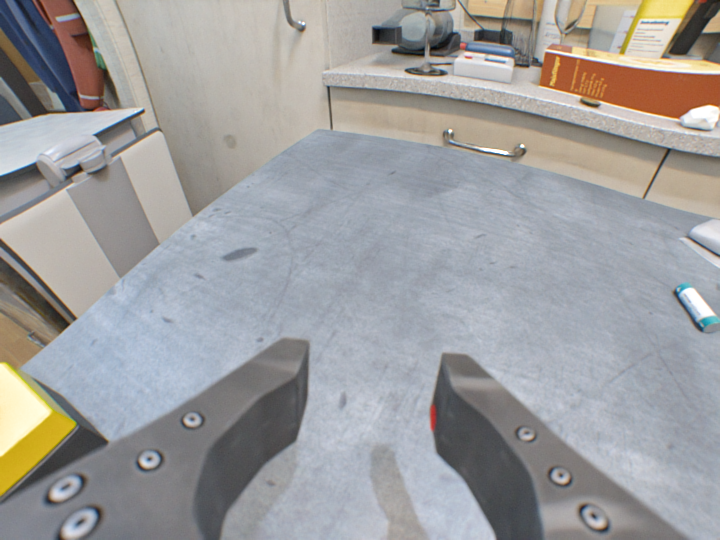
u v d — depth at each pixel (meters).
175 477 0.050
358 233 0.327
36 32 1.416
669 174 0.422
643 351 0.213
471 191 0.382
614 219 0.342
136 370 0.217
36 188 0.441
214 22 0.576
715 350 0.207
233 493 0.069
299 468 0.172
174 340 0.238
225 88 0.684
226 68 0.646
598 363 0.210
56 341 0.234
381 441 0.184
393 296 0.267
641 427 0.172
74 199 0.428
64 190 0.413
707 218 0.345
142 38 0.669
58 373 0.211
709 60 0.609
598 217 0.344
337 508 0.156
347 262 0.297
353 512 0.154
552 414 0.187
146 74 0.744
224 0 0.535
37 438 0.134
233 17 0.555
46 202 0.392
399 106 0.566
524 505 0.056
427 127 0.571
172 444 0.057
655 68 0.384
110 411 0.191
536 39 0.793
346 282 0.280
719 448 0.159
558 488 0.054
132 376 0.213
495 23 0.812
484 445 0.076
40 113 2.393
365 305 0.261
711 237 0.289
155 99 0.794
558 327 0.237
